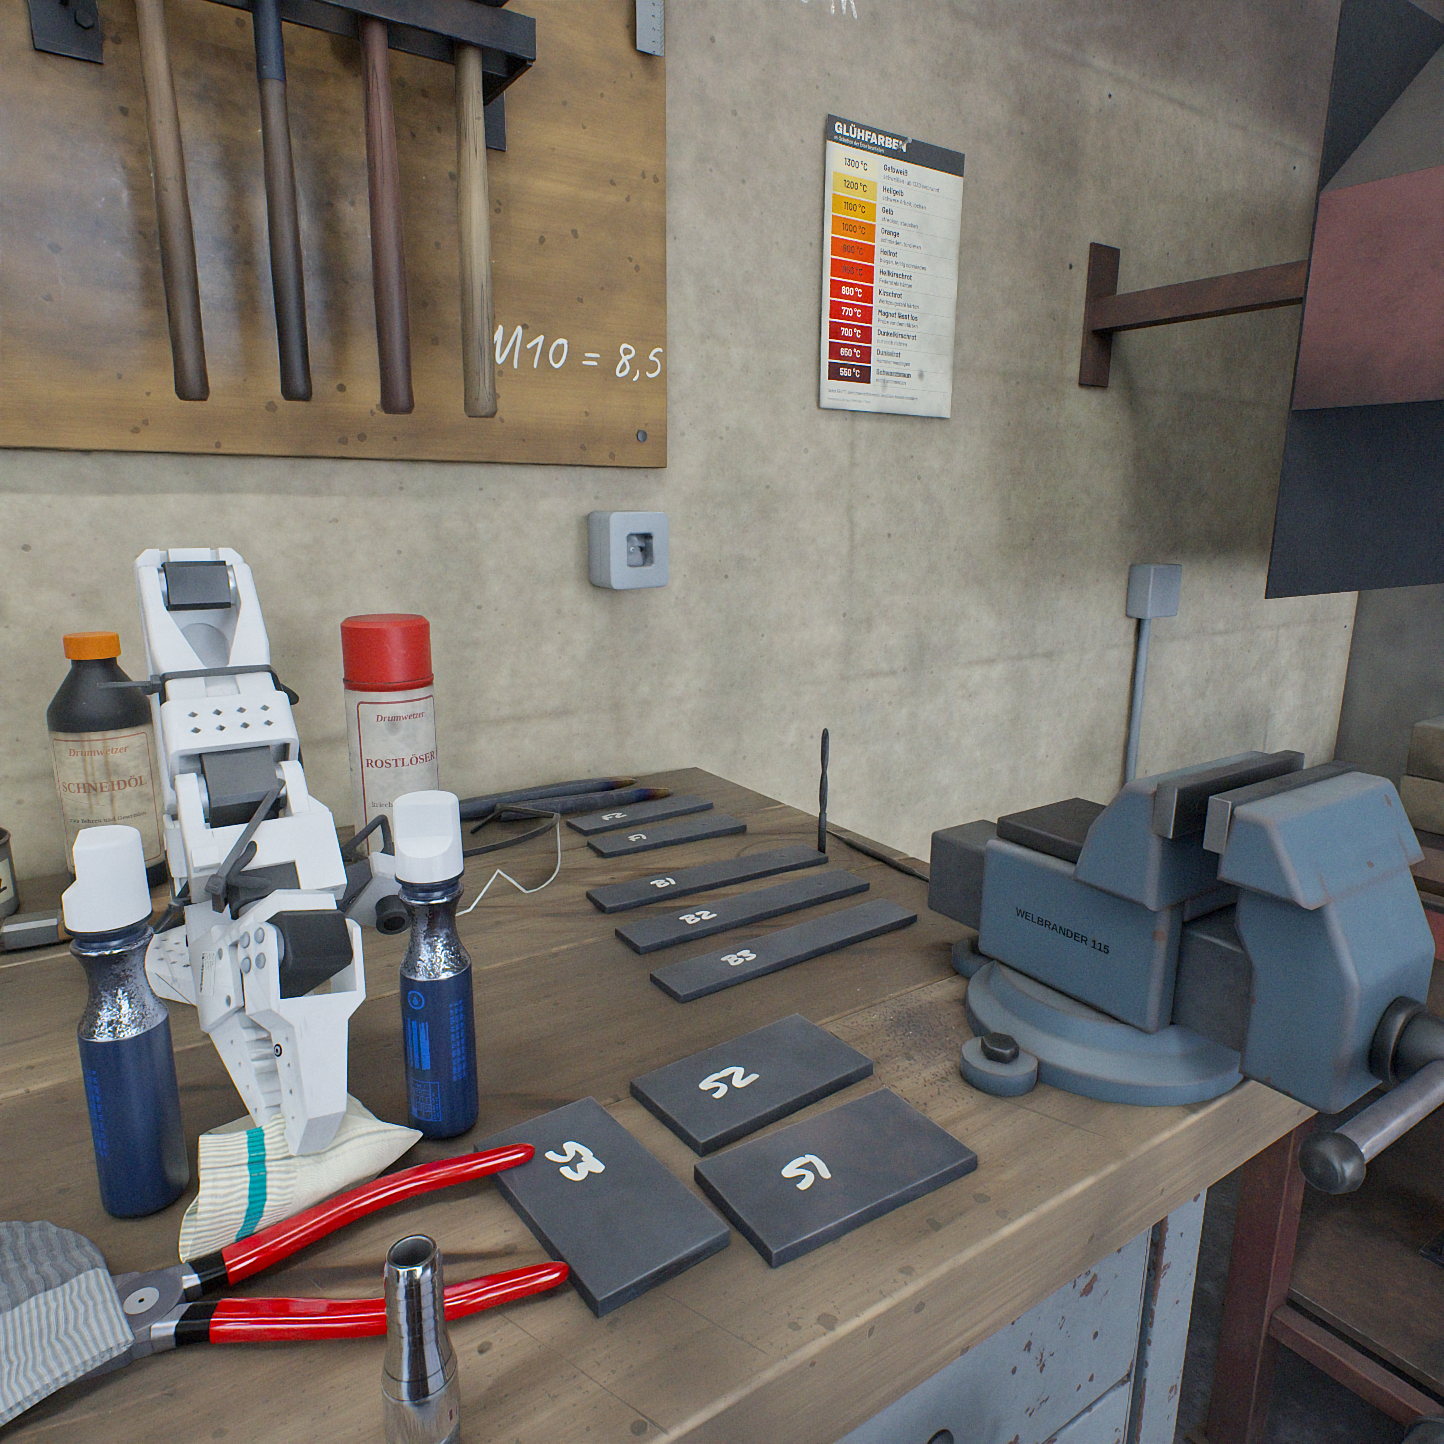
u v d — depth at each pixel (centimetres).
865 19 104.5
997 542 131.4
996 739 138.8
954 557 127.2
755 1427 33.0
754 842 84.4
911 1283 36.8
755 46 97.8
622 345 93.6
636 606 102.0
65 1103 47.3
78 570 74.1
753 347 104.2
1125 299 128.5
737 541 107.6
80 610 74.7
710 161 97.4
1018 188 121.6
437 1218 39.9
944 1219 40.1
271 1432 30.7
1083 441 137.5
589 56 86.9
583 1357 33.5
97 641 69.2
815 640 116.5
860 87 105.7
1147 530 149.9
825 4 101.4
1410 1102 37.0
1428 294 90.1
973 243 119.1
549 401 90.7
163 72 62.2
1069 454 136.4
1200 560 159.6
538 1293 36.2
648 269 93.8
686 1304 35.8
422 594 89.2
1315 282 97.8
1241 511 163.9
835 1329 34.8
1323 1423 127.5
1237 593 167.9
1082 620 144.9
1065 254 128.5
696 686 108.1
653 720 105.7
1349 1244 125.3
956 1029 54.7
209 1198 35.9
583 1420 31.2
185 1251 36.6
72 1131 45.2
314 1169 38.2
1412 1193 134.7
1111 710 153.3
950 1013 56.4
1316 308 98.0
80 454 72.9
